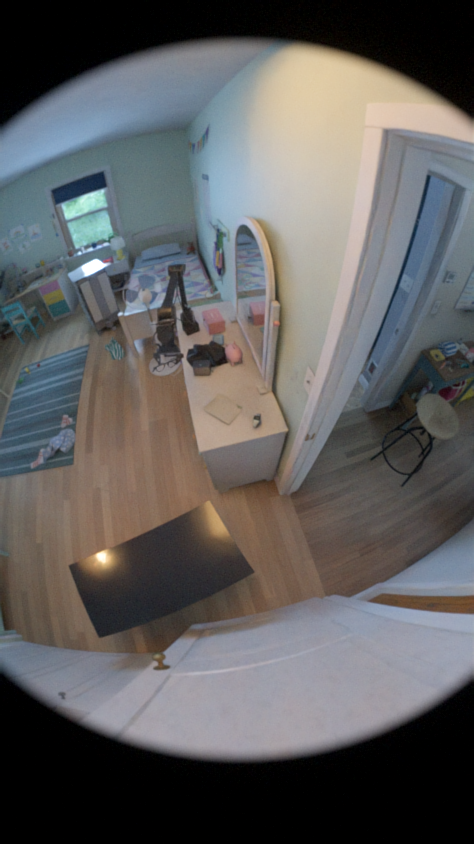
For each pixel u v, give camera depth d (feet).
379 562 4.917
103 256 11.029
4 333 10.526
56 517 5.571
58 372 8.857
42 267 9.583
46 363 9.233
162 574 3.720
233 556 3.960
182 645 2.715
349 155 1.189
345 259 1.733
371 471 6.406
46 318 11.534
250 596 4.685
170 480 6.422
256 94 1.717
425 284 4.058
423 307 4.357
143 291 6.363
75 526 5.489
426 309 4.426
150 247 11.576
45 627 3.585
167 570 3.772
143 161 7.789
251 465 5.213
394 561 4.869
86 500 5.963
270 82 1.363
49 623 3.690
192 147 6.664
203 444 4.150
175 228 10.995
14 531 5.096
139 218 10.102
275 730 0.624
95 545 5.245
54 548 5.028
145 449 6.948
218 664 1.875
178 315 6.239
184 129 6.994
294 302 3.031
